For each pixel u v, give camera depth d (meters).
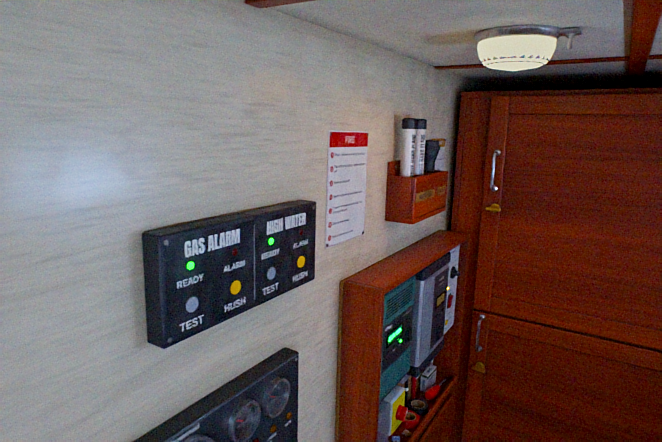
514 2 0.573
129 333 0.501
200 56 0.539
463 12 0.626
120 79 0.457
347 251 0.901
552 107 1.187
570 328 1.238
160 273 0.490
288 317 0.757
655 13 0.589
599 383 1.225
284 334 0.753
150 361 0.530
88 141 0.437
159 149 0.506
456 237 1.269
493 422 1.395
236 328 0.650
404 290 0.962
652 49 0.875
